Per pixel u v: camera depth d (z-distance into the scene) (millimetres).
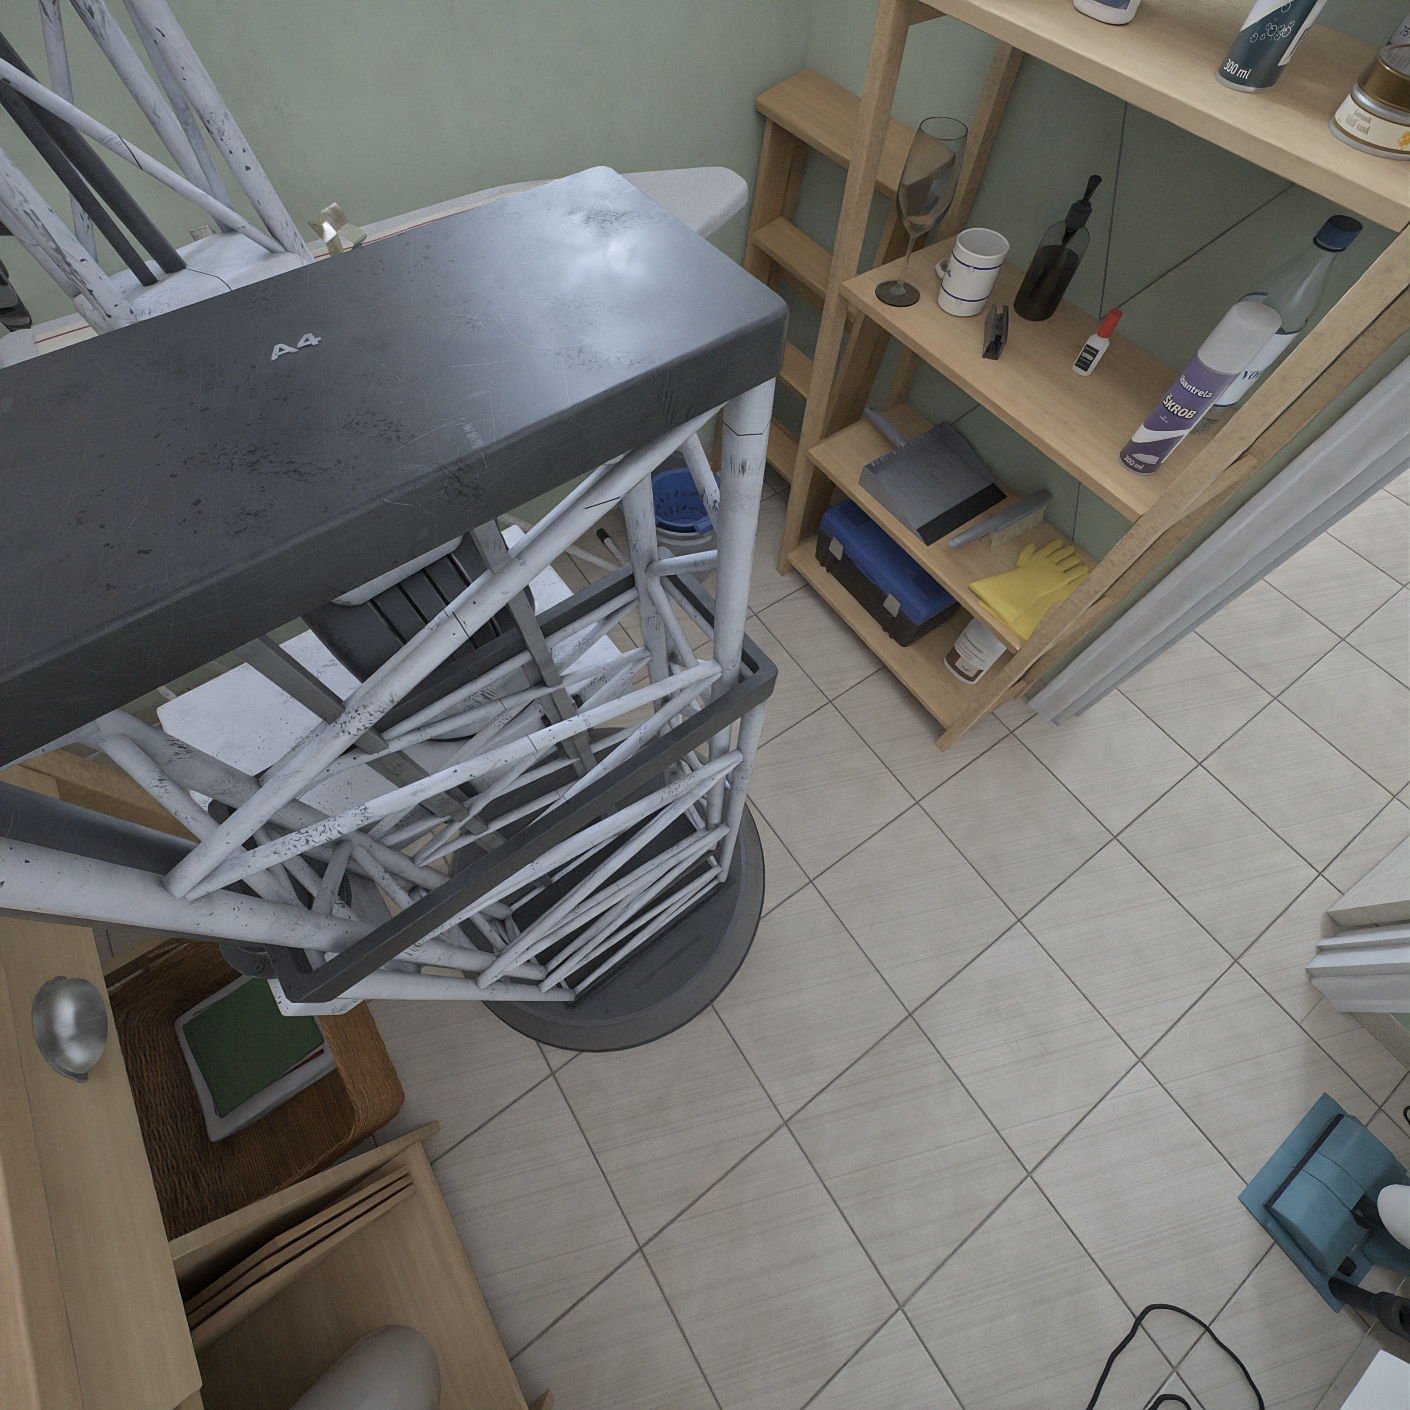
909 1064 1228
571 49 990
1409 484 1976
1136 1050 1247
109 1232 487
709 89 1150
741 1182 1138
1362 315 560
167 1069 1145
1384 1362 738
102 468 156
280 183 914
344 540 155
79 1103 522
